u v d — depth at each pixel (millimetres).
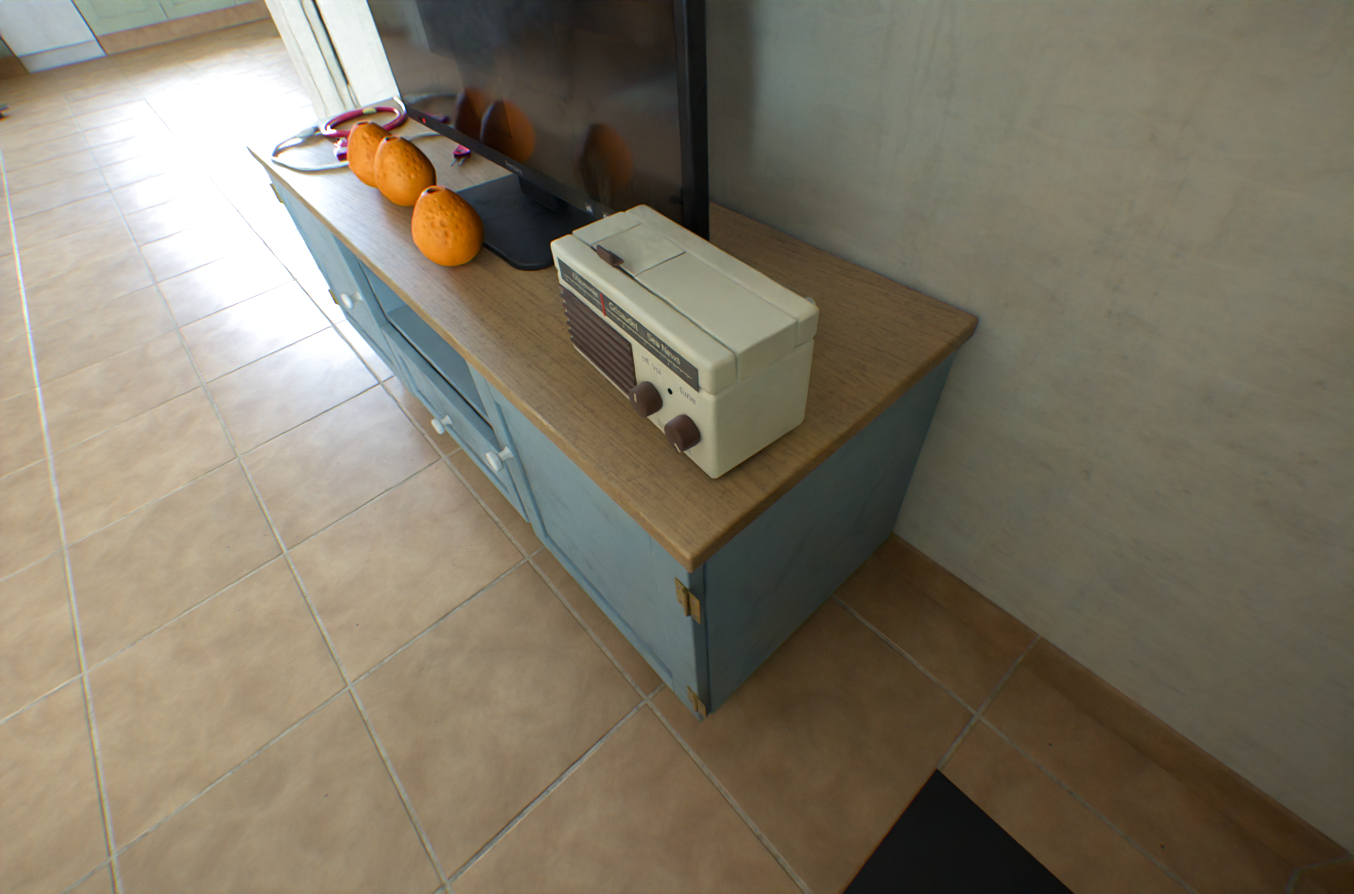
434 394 1099
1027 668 887
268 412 1425
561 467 680
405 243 865
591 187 709
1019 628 856
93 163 2691
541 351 668
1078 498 686
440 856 787
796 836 771
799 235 801
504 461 900
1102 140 497
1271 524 548
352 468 1278
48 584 1134
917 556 947
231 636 1029
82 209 2345
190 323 1722
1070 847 741
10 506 1281
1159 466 598
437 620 1020
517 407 635
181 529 1200
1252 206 448
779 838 771
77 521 1237
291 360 1559
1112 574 704
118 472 1326
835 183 716
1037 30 492
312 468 1287
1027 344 637
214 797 857
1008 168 562
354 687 951
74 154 2794
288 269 1890
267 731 915
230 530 1188
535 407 606
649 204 638
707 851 768
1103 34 462
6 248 2157
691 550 477
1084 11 463
